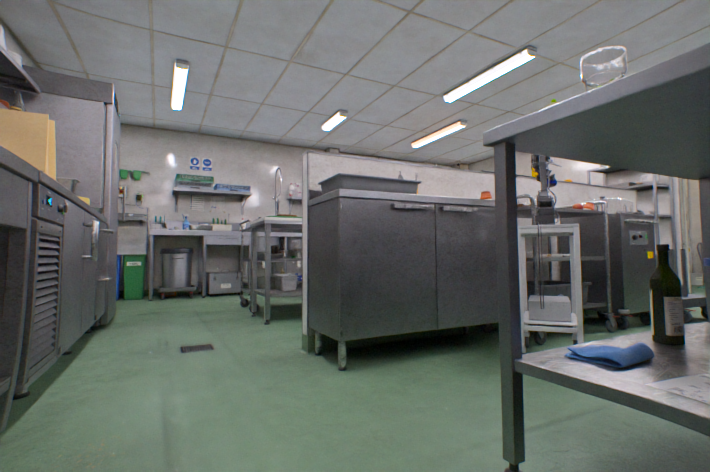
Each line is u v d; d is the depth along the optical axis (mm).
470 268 2322
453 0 3065
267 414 1425
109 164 3200
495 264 2418
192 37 3538
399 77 4377
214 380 1824
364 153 7559
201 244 6155
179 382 1797
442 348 2391
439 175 2828
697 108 816
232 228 6416
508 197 1027
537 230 2013
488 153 7706
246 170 6597
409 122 5841
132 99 4905
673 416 699
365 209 2010
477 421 1348
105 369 2013
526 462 1076
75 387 1748
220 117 5581
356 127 6037
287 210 6888
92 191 3135
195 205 6196
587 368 919
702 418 668
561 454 1117
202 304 4761
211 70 4174
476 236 2358
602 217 3026
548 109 895
